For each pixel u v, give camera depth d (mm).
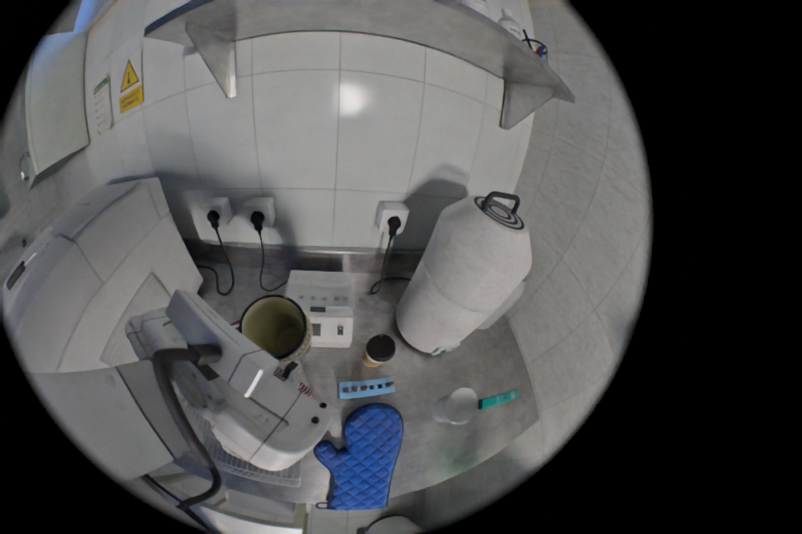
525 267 184
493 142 371
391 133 404
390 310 509
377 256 592
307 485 109
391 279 611
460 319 271
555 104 173
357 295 562
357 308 522
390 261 603
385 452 164
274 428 76
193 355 66
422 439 181
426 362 357
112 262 215
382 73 325
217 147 436
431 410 242
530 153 339
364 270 631
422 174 454
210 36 205
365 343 427
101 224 192
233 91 346
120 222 241
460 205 294
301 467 139
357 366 374
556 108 175
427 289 332
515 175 410
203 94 353
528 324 296
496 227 214
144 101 336
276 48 300
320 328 406
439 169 441
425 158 429
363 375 352
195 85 337
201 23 157
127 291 244
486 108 322
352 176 473
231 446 59
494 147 378
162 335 109
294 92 362
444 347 333
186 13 111
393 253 583
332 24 238
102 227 195
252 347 99
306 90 359
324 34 280
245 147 438
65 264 103
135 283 271
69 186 488
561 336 146
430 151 417
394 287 582
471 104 327
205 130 408
